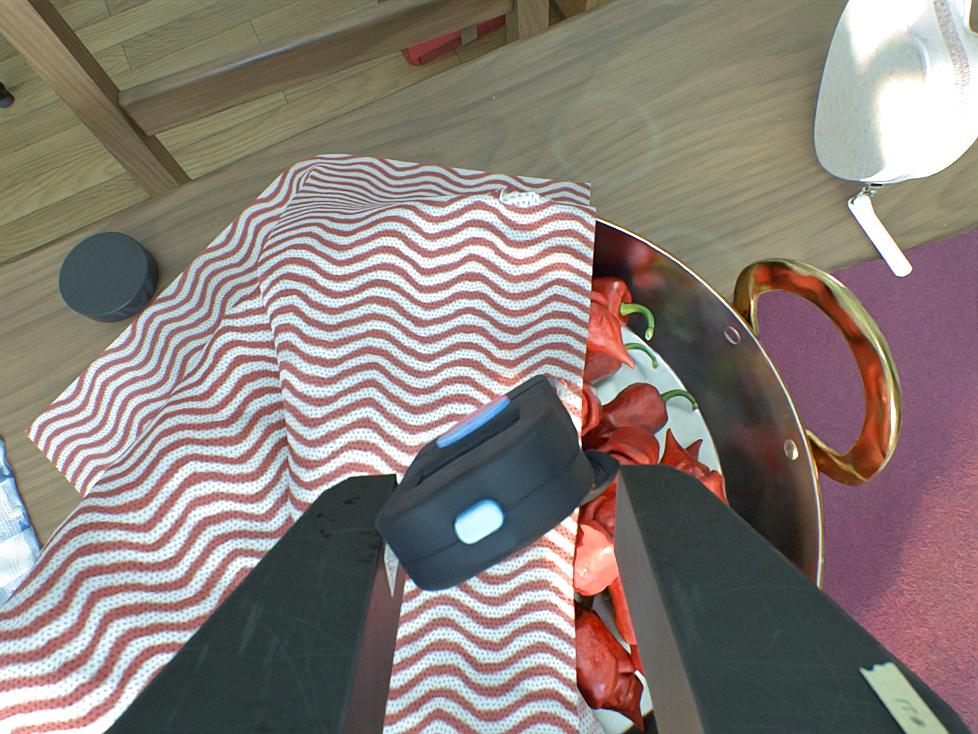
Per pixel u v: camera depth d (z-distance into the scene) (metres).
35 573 0.211
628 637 0.254
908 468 0.318
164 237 0.376
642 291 0.316
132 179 1.205
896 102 0.294
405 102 0.393
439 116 0.389
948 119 0.276
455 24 0.529
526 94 0.390
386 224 0.290
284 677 0.093
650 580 0.109
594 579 0.246
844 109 0.338
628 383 0.334
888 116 0.300
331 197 0.340
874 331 0.214
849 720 0.082
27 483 0.340
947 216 0.356
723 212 0.363
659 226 0.363
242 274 0.366
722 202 0.365
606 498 0.258
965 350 0.333
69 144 1.233
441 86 0.395
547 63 0.396
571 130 0.382
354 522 0.122
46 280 0.372
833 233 0.356
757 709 0.084
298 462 0.252
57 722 0.198
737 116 0.379
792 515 0.269
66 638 0.203
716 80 0.387
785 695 0.086
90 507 0.230
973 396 0.326
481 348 0.277
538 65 0.396
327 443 0.250
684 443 0.325
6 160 1.230
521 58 0.398
